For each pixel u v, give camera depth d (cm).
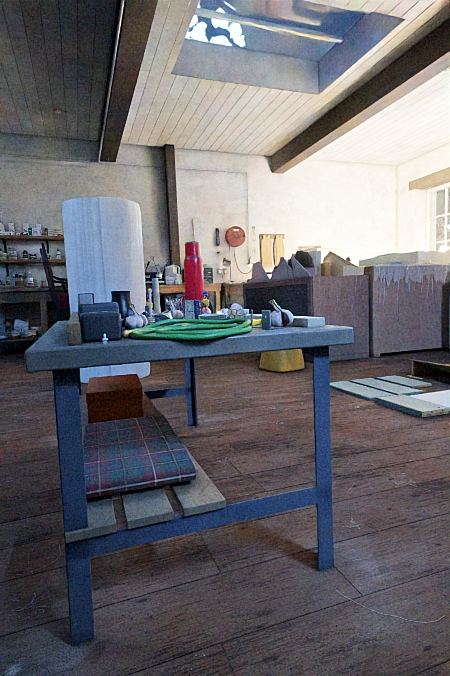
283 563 101.0
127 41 345.4
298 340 87.3
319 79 506.9
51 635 82.8
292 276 419.6
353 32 444.7
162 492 92.0
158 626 83.5
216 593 91.9
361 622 82.6
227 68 469.7
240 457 167.9
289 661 74.6
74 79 453.9
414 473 147.7
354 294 400.2
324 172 755.8
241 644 78.5
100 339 80.3
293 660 74.8
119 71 388.6
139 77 453.7
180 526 85.4
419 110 567.6
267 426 206.5
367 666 73.2
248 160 706.0
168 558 104.8
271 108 539.3
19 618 87.6
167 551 107.7
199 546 109.2
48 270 480.7
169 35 385.2
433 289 427.5
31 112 527.3
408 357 403.0
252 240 718.5
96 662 76.2
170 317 134.1
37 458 176.9
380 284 405.3
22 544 114.3
